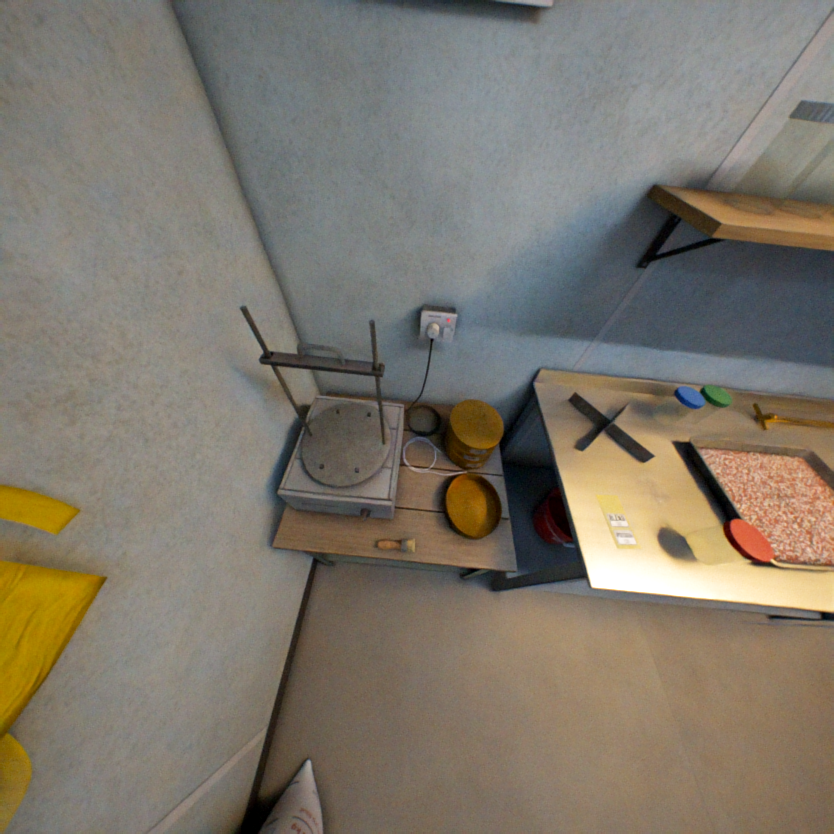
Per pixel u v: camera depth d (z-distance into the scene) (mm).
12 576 208
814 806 944
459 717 1013
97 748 384
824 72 406
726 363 852
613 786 939
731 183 514
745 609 1121
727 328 755
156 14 383
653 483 753
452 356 920
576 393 885
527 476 1420
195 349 495
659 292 690
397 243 646
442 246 644
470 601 1235
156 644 464
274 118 493
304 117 489
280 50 430
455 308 773
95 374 345
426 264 680
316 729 970
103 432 359
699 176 510
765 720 1067
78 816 367
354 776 913
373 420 839
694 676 1132
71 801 357
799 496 743
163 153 408
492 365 938
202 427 526
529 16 388
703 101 438
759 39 388
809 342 770
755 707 1088
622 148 488
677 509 711
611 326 779
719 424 906
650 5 374
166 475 457
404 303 773
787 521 698
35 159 278
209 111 483
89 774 376
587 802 915
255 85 462
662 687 1104
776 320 725
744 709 1082
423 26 402
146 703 455
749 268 629
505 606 1233
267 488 785
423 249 653
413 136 497
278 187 576
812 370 847
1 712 207
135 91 364
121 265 364
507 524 852
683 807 923
